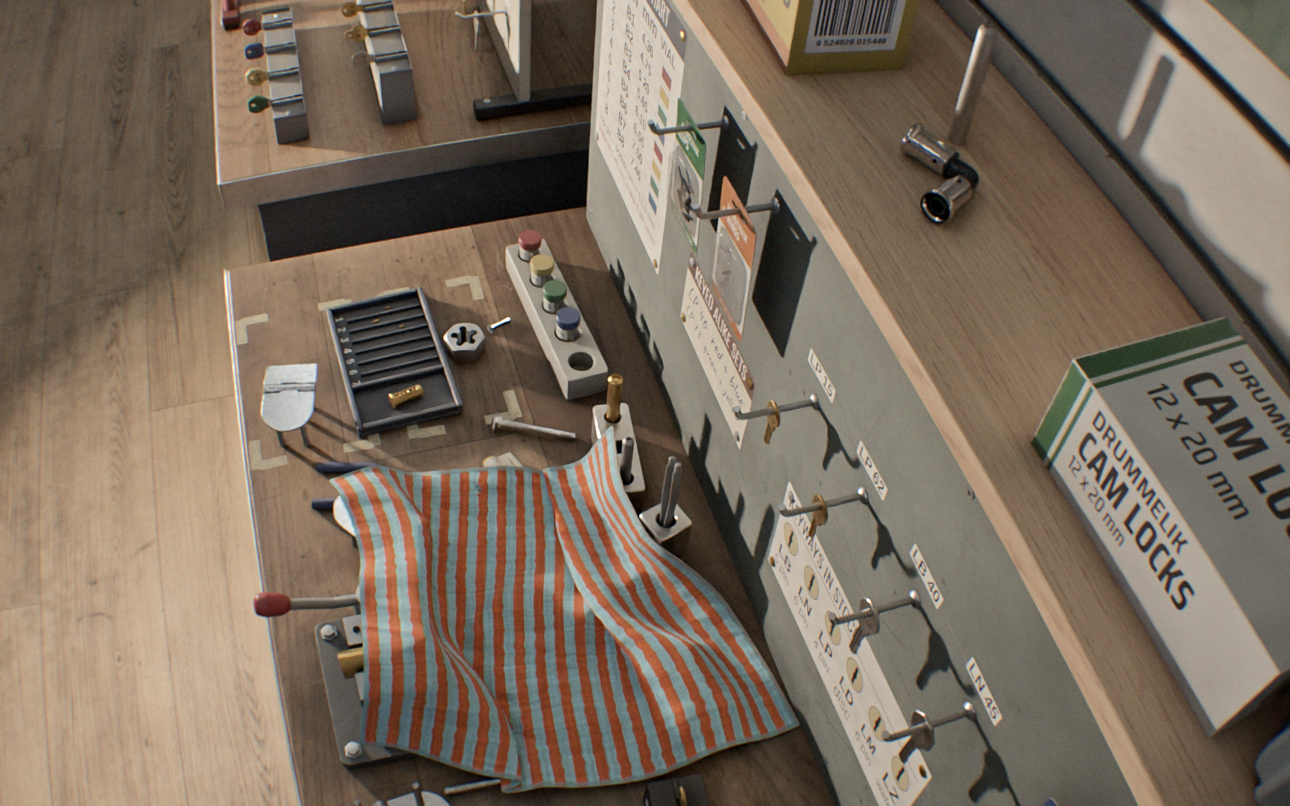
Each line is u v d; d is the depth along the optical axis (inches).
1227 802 17.04
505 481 40.89
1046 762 21.52
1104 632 19.27
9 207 99.63
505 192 55.81
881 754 29.82
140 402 85.36
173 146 106.19
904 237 25.79
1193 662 18.06
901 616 27.36
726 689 35.63
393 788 33.81
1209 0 21.41
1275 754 16.45
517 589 38.12
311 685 35.87
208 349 89.35
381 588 35.13
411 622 34.12
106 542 76.86
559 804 33.89
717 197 34.38
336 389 44.03
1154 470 18.51
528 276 46.98
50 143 106.19
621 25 40.06
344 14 53.92
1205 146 23.64
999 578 22.45
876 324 25.88
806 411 30.95
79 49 117.67
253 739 68.38
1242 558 17.36
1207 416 19.40
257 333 45.68
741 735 35.06
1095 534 20.42
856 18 28.73
